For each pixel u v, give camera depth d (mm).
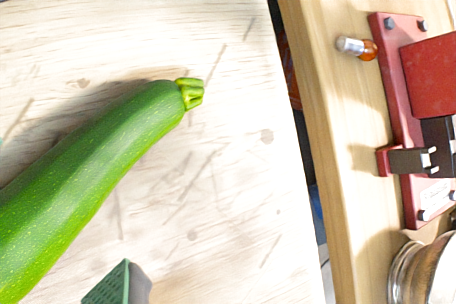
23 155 204
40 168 177
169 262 245
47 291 205
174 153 252
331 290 1527
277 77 298
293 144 302
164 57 252
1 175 197
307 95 342
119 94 235
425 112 349
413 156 319
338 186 332
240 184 275
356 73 347
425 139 371
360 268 337
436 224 411
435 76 329
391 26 348
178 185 252
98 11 230
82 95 223
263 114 289
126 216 233
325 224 357
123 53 237
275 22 748
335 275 357
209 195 263
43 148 210
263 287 281
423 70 340
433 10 444
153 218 242
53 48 215
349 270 338
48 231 166
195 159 259
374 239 349
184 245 251
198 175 259
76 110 221
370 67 359
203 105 264
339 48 330
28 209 163
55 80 215
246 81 283
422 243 388
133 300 96
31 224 161
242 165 277
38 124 209
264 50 294
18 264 154
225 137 271
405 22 375
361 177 342
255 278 278
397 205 370
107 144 191
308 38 324
